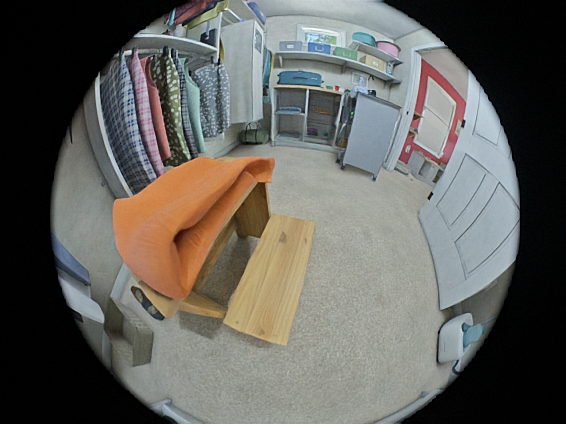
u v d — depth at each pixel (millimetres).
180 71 207
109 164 167
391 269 572
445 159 1312
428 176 1492
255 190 428
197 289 366
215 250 462
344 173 1291
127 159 253
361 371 229
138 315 273
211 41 251
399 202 1021
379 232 759
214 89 563
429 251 623
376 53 534
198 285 372
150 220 93
